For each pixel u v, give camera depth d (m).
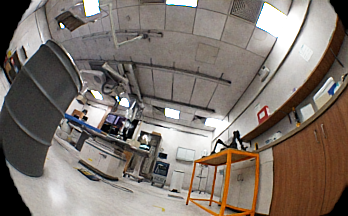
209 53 2.303
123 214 0.549
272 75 1.699
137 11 1.698
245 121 2.598
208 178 3.978
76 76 0.574
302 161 0.457
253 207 0.705
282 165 0.673
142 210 0.784
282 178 0.601
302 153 0.488
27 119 0.189
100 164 1.530
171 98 3.927
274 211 0.458
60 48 0.379
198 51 2.326
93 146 1.683
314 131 0.402
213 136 5.061
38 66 0.248
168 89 3.581
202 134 5.277
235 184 1.337
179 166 4.323
